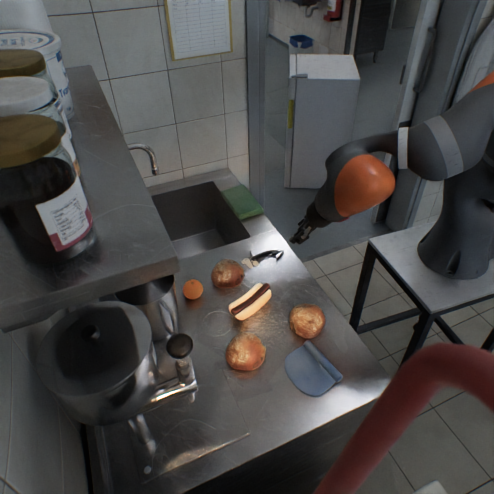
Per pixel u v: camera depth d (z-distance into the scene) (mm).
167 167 1677
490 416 1827
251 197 1580
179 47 1405
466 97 862
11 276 435
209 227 1850
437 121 863
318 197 1011
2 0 698
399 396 253
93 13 1249
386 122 4018
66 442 718
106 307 714
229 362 1037
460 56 1974
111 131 685
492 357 210
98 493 751
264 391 1001
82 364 627
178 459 878
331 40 4845
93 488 757
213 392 992
